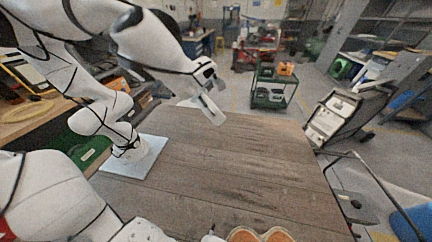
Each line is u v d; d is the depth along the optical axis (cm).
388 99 126.6
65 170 28.0
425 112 192.0
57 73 41.6
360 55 270.0
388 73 132.7
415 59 116.4
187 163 73.8
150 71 24.2
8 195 22.6
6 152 28.2
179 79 26.4
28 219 22.1
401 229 100.3
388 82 127.2
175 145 83.7
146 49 20.4
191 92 29.8
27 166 25.0
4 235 80.9
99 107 50.5
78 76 45.2
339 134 140.4
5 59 91.6
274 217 54.6
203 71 29.1
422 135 187.7
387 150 167.0
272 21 524.1
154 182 65.6
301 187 64.0
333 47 346.3
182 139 87.7
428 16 201.8
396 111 185.3
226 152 79.7
